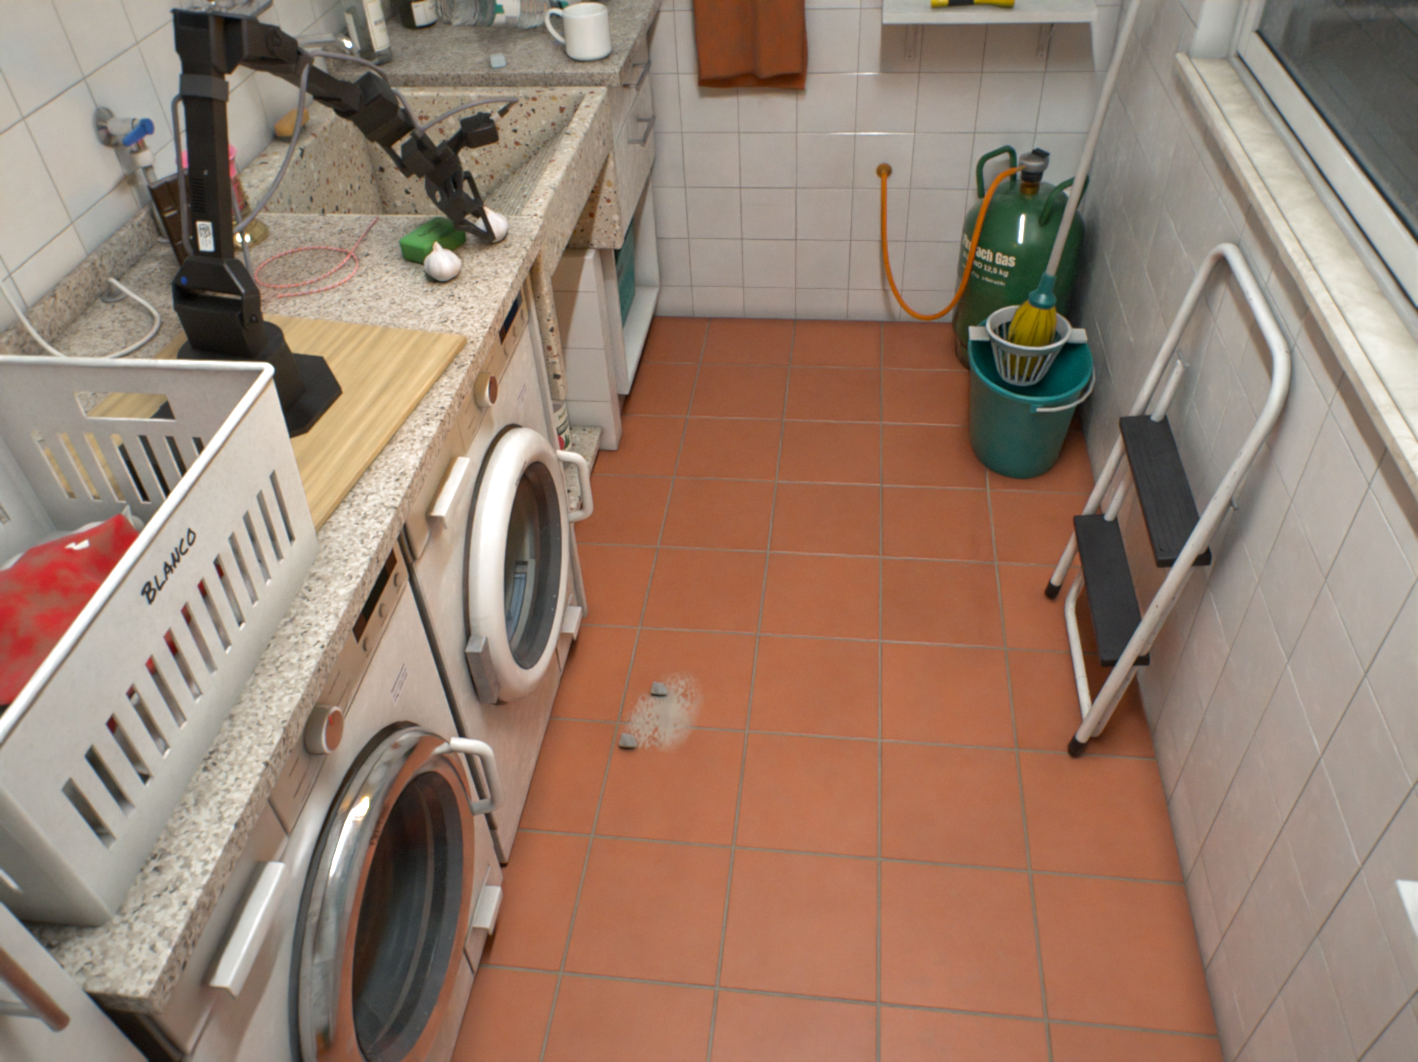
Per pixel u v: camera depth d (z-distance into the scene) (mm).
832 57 2670
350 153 2229
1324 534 1333
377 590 1267
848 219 2946
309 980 1113
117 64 1631
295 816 1099
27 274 1472
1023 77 2648
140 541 836
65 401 1075
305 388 1342
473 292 1551
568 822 1934
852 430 2756
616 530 2513
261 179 1932
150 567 853
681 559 2429
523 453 1684
